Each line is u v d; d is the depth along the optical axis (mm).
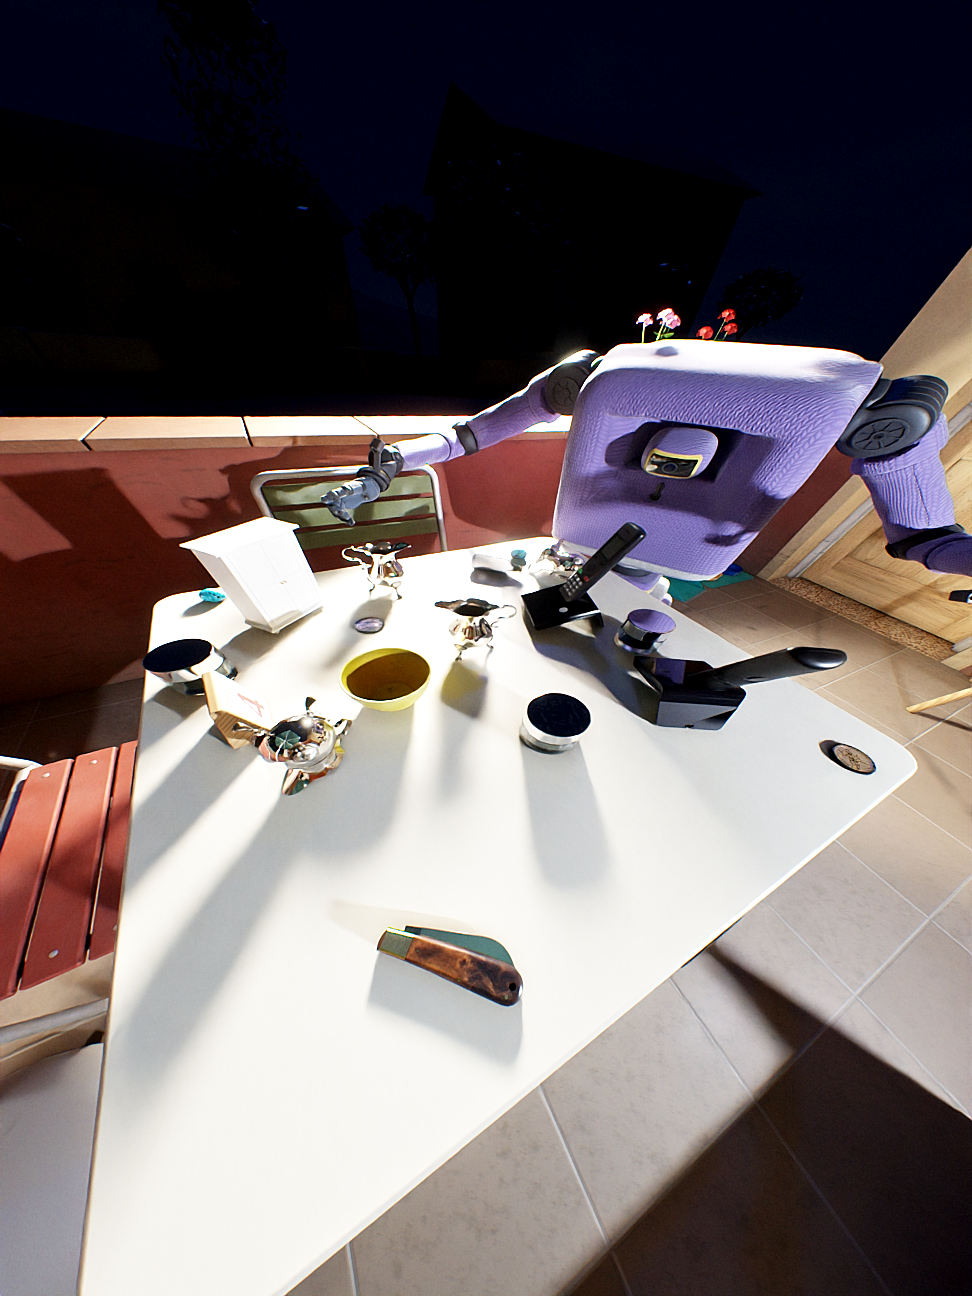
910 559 675
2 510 778
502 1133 591
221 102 5896
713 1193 560
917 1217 555
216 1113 207
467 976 250
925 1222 552
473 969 253
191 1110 208
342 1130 206
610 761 401
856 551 1947
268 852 312
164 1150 197
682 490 666
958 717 1380
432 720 430
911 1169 588
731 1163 582
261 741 308
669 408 544
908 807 1080
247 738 380
